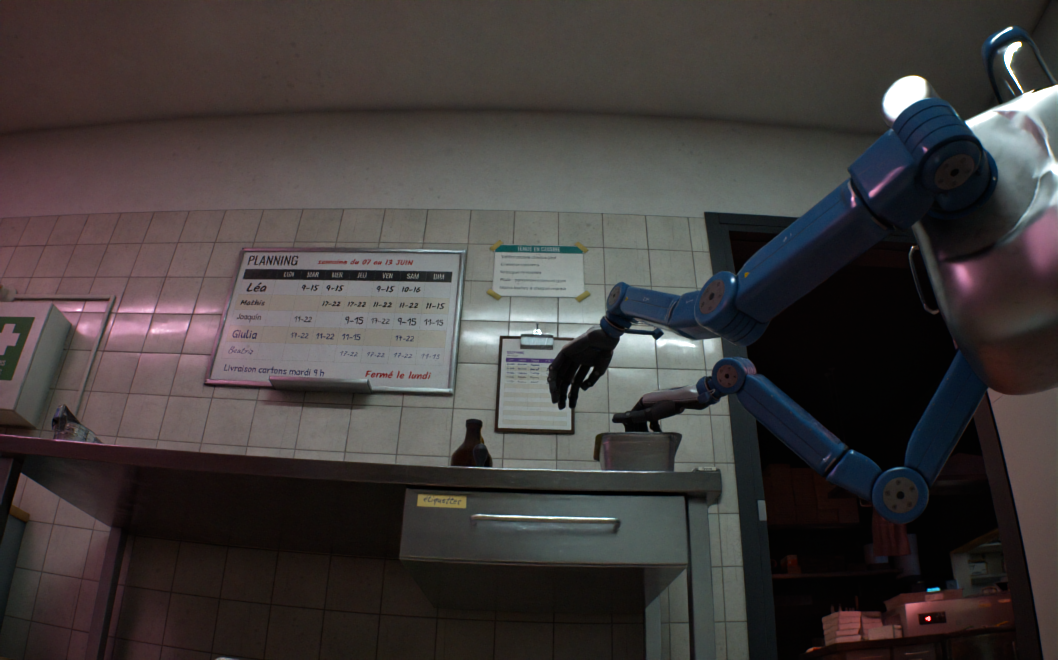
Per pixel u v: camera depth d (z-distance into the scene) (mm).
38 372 2038
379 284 2297
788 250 1126
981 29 2188
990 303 900
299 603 1792
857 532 6408
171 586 1800
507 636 1761
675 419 2070
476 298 2278
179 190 2527
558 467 1996
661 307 1460
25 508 1891
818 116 2653
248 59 2489
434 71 2558
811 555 5970
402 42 2440
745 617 1780
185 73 2532
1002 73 1043
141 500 1529
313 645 1737
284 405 2084
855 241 1054
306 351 2171
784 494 6314
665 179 2543
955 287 951
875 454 6381
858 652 4063
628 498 1295
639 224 2435
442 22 2364
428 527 1266
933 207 1009
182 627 1744
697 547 1275
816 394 5579
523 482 1298
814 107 2614
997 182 950
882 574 6025
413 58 2505
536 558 1239
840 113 2627
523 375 2131
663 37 2387
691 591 1238
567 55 2480
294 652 1726
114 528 1794
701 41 2390
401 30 2393
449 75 2575
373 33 2403
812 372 5253
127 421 2048
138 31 2338
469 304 2266
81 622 1731
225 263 2350
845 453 1340
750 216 2453
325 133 2664
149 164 2603
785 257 1127
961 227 974
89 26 2294
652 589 1439
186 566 1830
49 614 1735
